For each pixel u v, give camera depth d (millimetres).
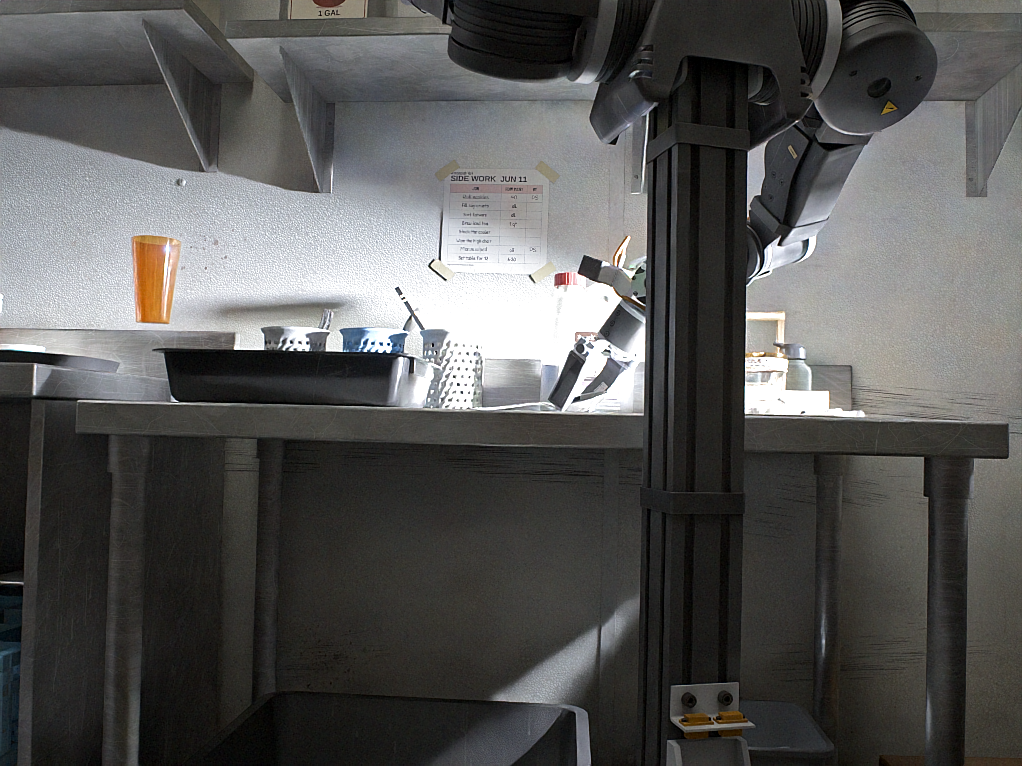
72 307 1662
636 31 672
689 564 686
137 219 1659
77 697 1128
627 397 1401
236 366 1071
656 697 689
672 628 672
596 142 1591
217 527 1562
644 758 718
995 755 1481
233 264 1638
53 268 1669
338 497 1600
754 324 1551
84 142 1676
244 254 1637
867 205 1544
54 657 1077
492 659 1562
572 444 971
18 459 1615
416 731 1439
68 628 1106
